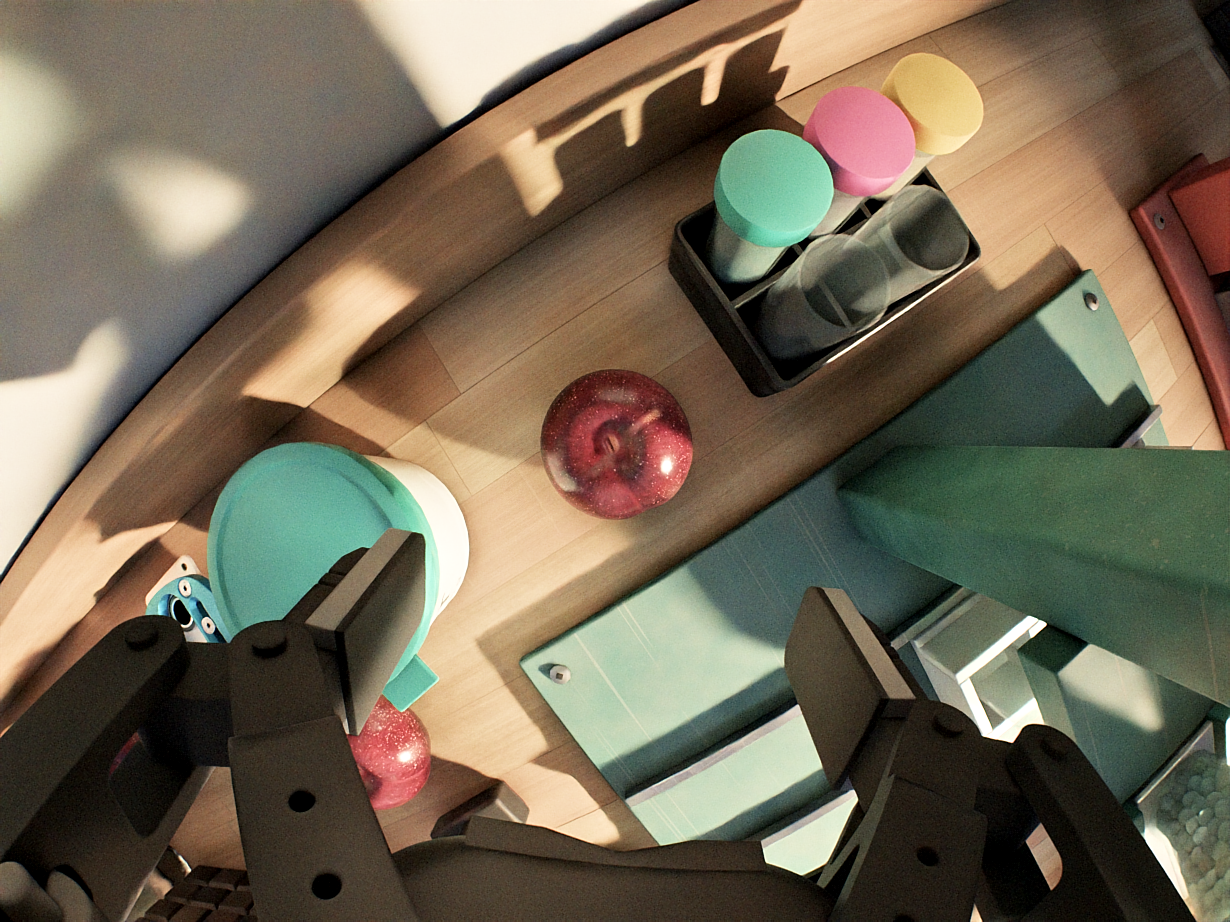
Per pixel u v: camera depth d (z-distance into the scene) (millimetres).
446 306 243
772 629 231
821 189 138
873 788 69
